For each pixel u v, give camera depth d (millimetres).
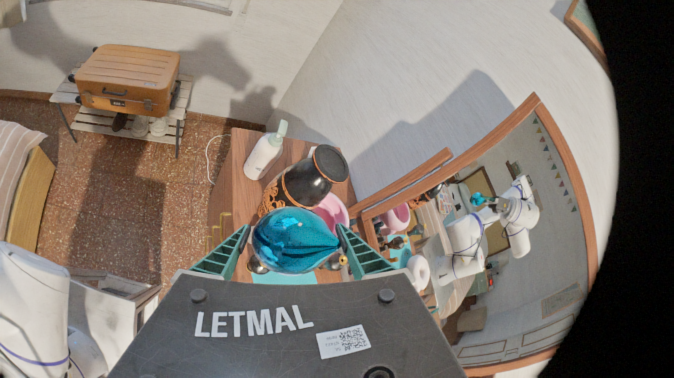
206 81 1298
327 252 118
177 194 1202
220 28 992
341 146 850
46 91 942
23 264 97
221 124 1675
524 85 191
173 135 1425
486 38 272
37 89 882
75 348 135
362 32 763
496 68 263
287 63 1258
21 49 550
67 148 957
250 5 899
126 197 1032
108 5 680
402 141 567
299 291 60
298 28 1045
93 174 987
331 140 919
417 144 513
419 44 499
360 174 725
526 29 141
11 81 668
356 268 91
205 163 1416
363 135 736
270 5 910
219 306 53
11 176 392
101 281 612
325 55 1033
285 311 50
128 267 820
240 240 127
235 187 534
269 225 135
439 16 405
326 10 948
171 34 959
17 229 392
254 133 673
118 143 1184
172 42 1004
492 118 289
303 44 1142
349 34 848
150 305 667
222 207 716
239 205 509
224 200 695
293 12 956
